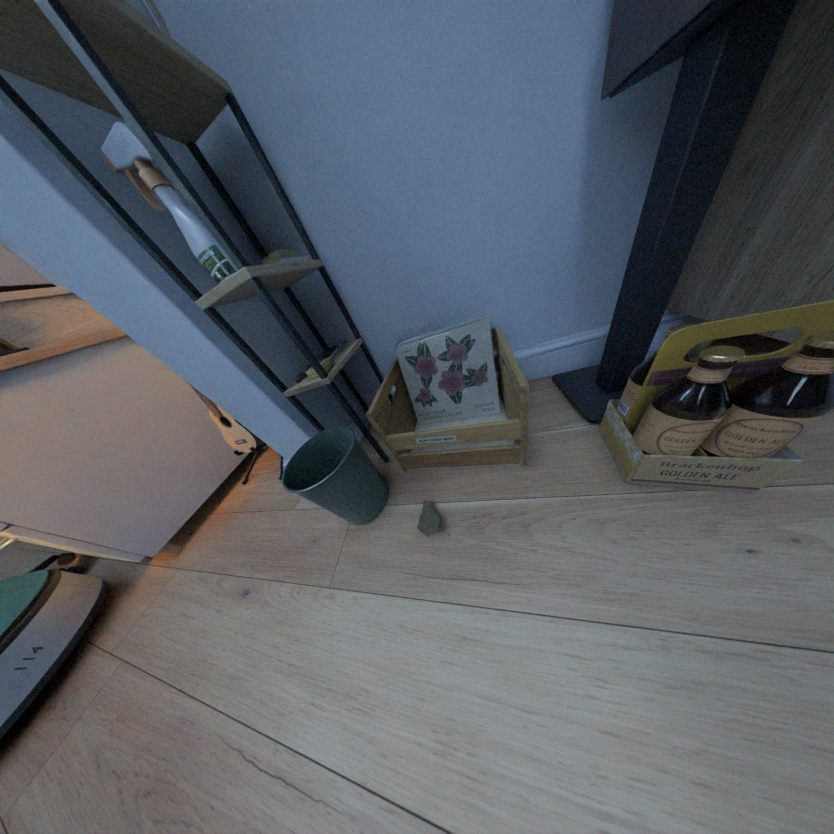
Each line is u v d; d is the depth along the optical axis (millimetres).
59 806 363
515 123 391
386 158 440
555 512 413
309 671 372
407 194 473
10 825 368
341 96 394
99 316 694
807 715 205
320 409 691
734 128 267
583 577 332
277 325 594
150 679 465
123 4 255
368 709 313
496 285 573
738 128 267
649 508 364
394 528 516
